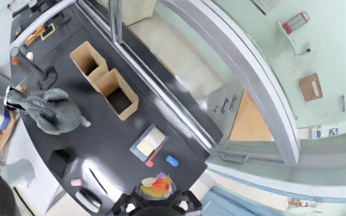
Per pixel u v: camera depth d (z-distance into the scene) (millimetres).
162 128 537
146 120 521
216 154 527
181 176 522
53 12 186
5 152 561
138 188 208
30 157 349
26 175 267
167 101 541
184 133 564
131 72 537
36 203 280
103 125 460
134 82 533
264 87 168
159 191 216
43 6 361
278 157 239
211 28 167
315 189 107
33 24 149
